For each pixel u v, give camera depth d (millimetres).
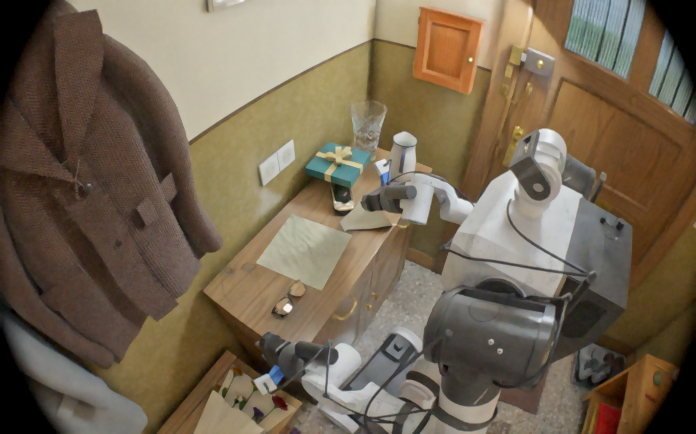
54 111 293
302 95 1057
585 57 862
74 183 344
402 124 1521
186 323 959
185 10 536
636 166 944
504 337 309
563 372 1511
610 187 1077
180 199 611
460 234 478
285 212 1193
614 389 1164
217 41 659
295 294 939
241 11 670
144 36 485
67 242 380
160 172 562
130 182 466
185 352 997
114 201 449
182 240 641
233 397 1067
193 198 623
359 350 1689
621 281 346
